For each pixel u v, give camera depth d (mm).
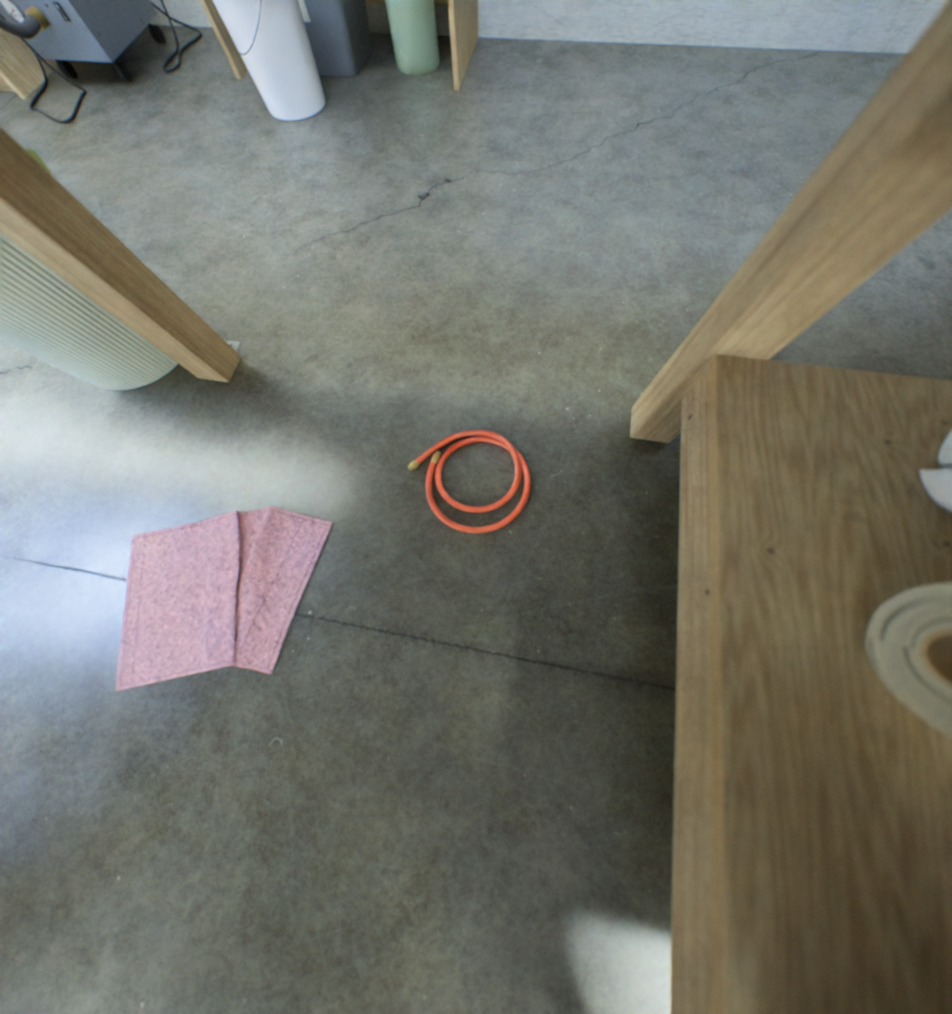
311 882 486
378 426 716
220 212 947
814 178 309
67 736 555
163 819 516
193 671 575
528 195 924
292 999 450
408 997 446
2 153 402
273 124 1069
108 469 707
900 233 285
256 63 953
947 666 278
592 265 837
